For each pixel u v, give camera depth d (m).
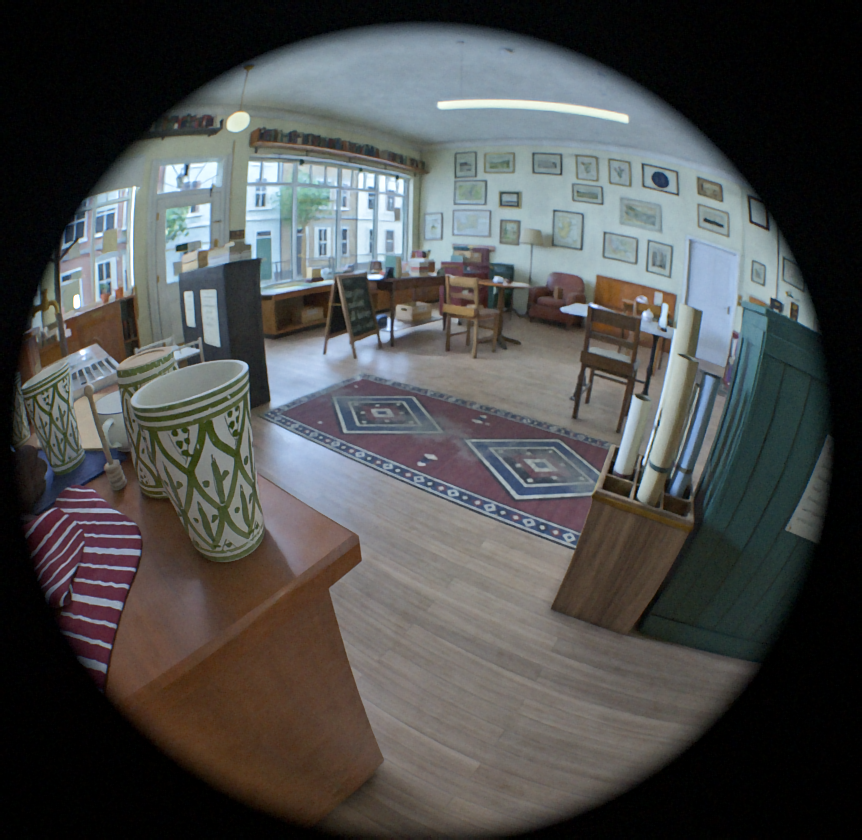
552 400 2.839
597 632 1.040
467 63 2.386
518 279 6.402
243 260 2.105
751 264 3.621
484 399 2.803
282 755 0.272
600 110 1.886
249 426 0.213
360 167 5.079
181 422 0.164
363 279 3.694
